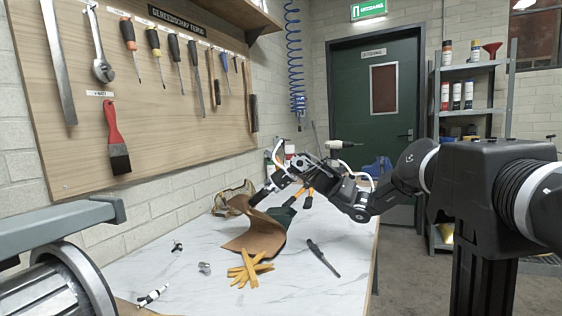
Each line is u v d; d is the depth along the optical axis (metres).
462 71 2.139
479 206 0.330
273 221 0.743
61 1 0.613
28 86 0.557
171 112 0.933
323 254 0.687
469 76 2.132
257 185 1.550
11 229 0.249
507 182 0.299
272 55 1.769
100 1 0.698
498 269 0.365
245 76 1.362
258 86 1.584
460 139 2.194
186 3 1.023
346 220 0.923
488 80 2.080
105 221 0.335
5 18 0.533
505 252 0.309
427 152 0.477
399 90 2.512
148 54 0.842
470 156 0.338
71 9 0.633
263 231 0.803
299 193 1.258
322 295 0.540
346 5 2.423
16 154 0.553
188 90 1.011
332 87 2.712
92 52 0.681
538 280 1.740
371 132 2.702
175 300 0.559
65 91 0.601
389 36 2.431
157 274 0.667
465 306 0.403
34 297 0.258
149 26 0.806
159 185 0.907
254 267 0.631
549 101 1.947
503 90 2.055
